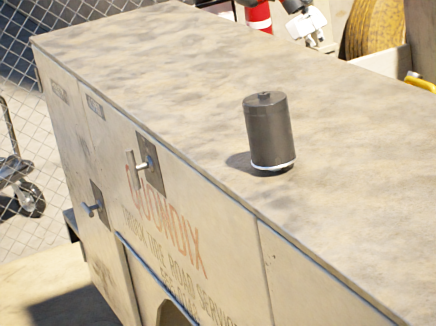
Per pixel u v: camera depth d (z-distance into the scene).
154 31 2.685
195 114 1.931
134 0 6.135
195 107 1.974
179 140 1.802
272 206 1.452
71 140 2.759
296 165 1.588
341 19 4.863
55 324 3.881
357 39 4.695
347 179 1.498
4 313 4.045
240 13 4.627
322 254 1.281
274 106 1.508
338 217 1.378
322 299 1.316
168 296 2.164
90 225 2.902
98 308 3.944
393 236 1.294
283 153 1.540
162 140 1.837
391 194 1.419
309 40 3.352
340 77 1.993
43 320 3.930
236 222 1.566
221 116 1.891
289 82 2.022
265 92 1.537
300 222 1.384
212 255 1.758
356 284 1.195
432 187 1.417
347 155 1.590
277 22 4.719
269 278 1.498
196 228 1.801
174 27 2.688
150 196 2.068
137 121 1.973
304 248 1.320
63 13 8.284
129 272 2.656
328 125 1.738
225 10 3.860
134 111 2.021
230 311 1.760
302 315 1.410
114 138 2.224
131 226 2.348
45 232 4.483
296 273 1.379
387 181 1.465
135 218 2.277
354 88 1.910
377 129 1.677
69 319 3.900
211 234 1.722
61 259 4.441
